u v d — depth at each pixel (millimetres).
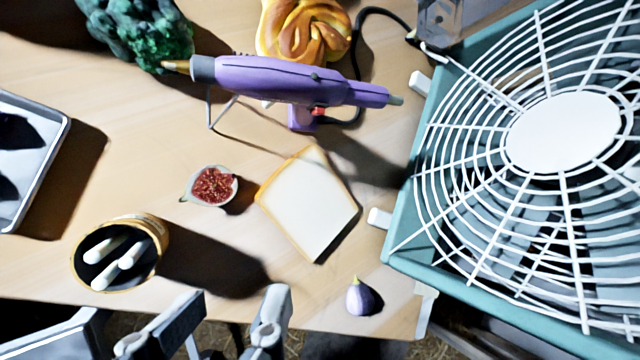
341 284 410
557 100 264
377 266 440
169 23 256
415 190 396
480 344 1717
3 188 241
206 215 321
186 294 134
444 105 440
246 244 343
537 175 272
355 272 421
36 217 254
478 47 399
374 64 422
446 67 439
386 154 439
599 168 236
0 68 240
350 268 416
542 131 266
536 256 236
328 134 390
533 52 377
